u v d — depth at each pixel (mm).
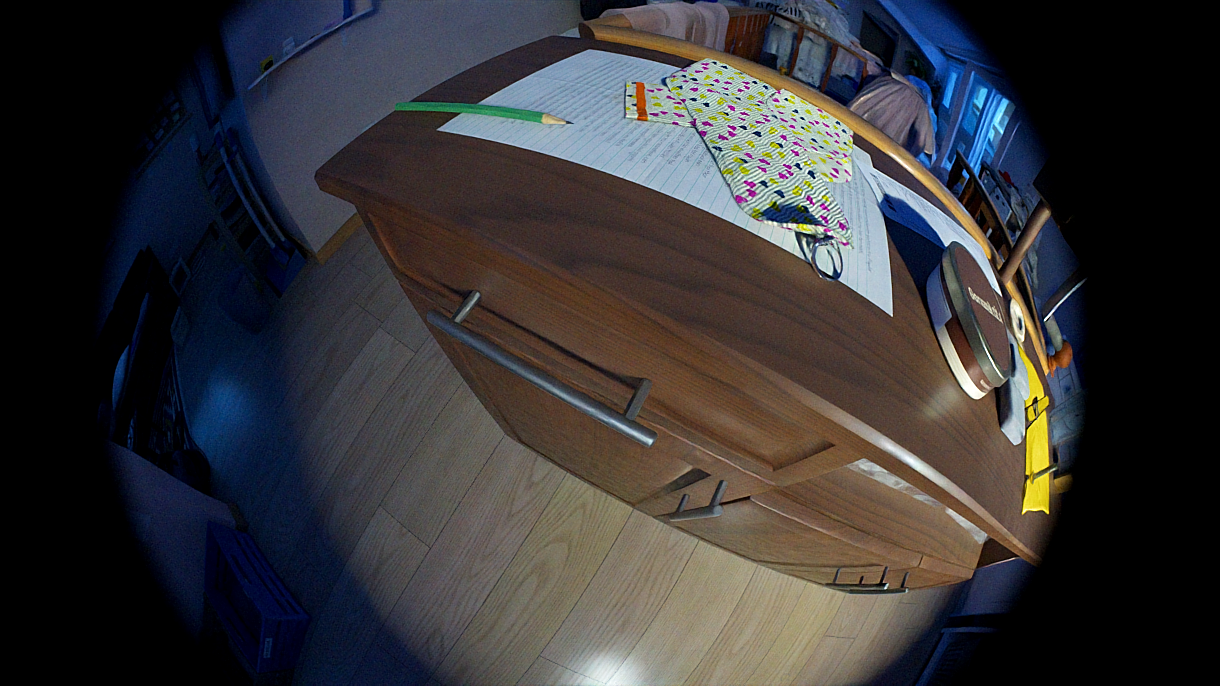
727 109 213
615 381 253
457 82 251
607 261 148
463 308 236
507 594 740
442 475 875
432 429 931
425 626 671
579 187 171
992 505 80
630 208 164
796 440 186
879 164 223
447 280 259
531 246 152
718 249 154
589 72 250
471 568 766
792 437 184
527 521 832
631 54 286
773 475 234
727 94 232
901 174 225
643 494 580
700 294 142
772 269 150
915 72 2083
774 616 691
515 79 245
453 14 982
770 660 616
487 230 156
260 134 602
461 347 411
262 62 337
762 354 130
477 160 184
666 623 707
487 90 235
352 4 509
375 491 838
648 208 165
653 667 643
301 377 982
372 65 866
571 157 182
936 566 227
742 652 645
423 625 672
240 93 363
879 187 198
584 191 169
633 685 615
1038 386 113
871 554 276
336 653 545
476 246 160
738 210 166
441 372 1010
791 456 204
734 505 351
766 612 700
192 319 1096
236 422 874
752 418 190
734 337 133
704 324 136
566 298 157
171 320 942
